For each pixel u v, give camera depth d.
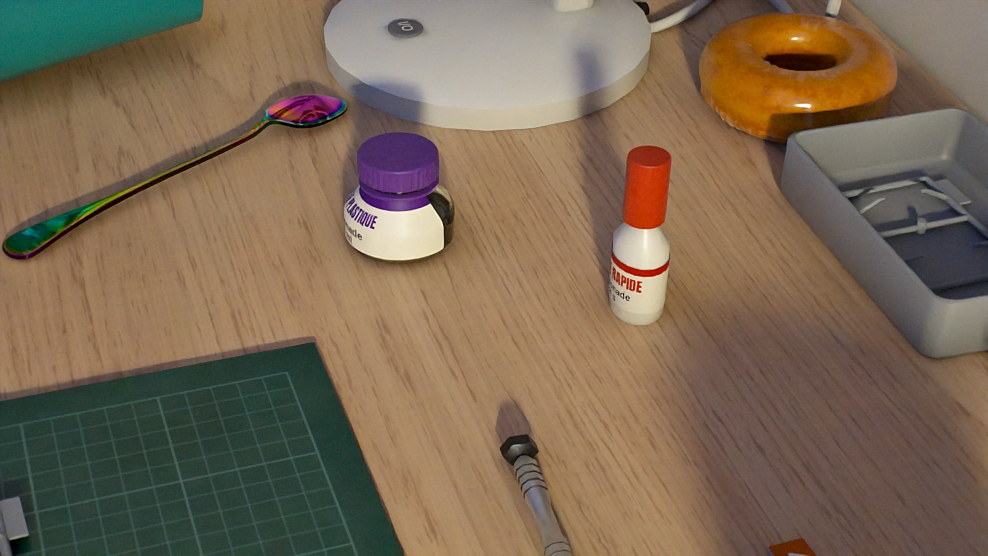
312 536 0.598
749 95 0.808
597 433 0.647
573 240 0.752
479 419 0.653
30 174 0.791
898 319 0.696
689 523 0.609
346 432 0.642
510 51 0.849
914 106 0.851
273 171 0.796
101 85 0.859
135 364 0.679
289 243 0.748
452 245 0.748
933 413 0.660
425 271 0.732
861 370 0.681
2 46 0.817
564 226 0.761
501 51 0.849
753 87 0.806
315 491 0.616
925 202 0.776
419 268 0.734
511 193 0.783
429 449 0.639
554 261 0.739
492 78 0.828
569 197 0.781
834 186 0.731
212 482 0.619
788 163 0.767
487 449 0.639
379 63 0.843
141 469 0.625
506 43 0.855
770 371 0.679
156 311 0.707
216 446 0.635
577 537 0.602
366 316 0.705
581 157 0.809
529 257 0.741
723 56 0.825
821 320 0.707
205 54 0.887
